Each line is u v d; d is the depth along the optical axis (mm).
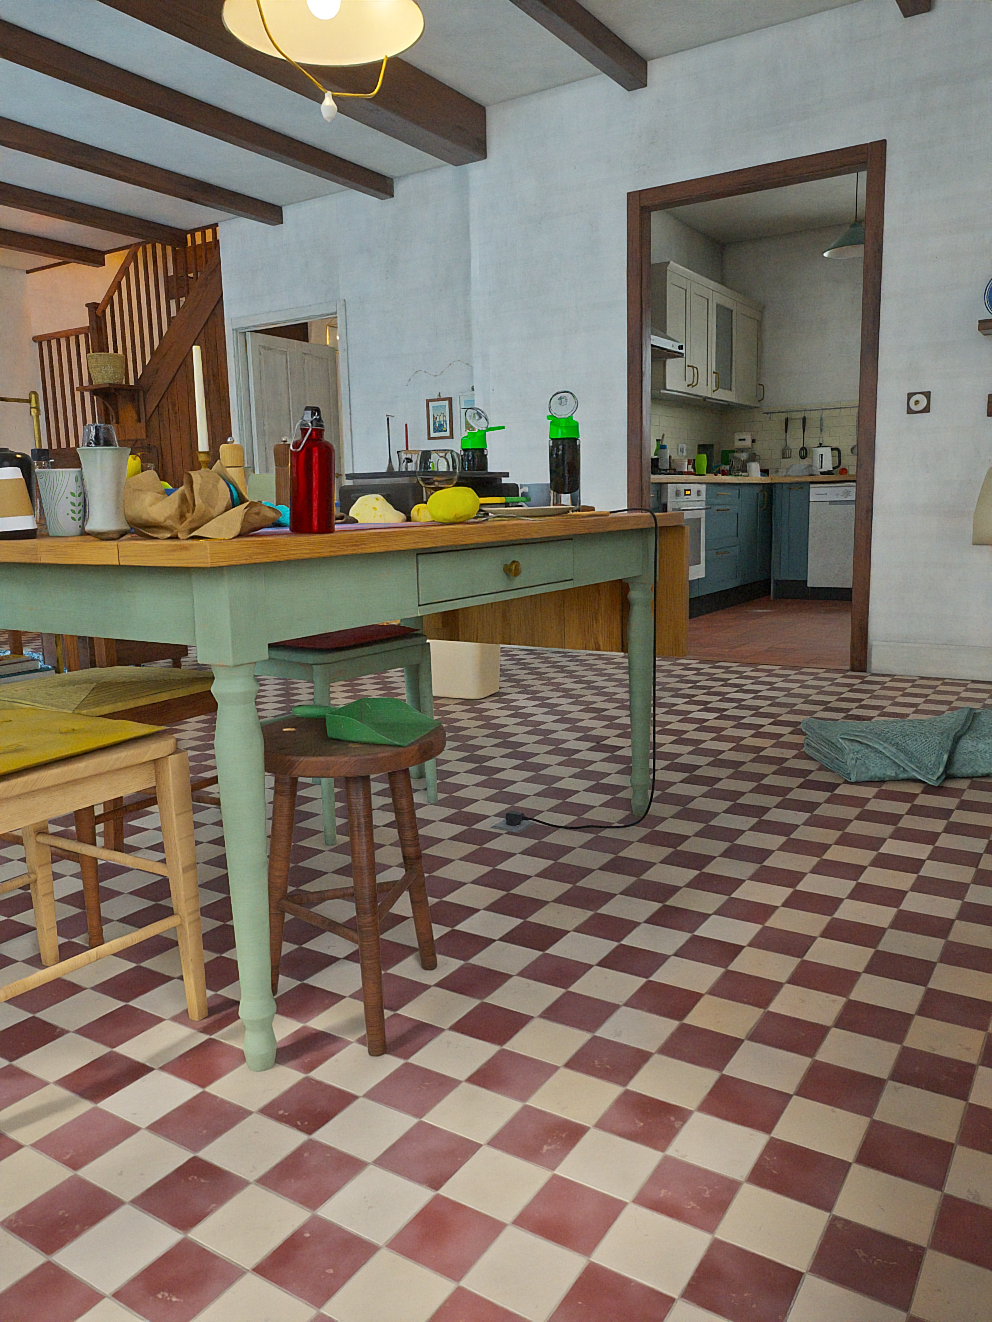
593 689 4145
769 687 4096
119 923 1925
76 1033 1525
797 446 7745
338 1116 1301
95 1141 1263
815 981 1628
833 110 4110
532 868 2157
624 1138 1243
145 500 1349
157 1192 1166
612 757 3057
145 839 2409
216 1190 1166
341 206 6287
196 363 2082
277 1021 1545
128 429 7693
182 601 1349
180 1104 1337
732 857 2192
